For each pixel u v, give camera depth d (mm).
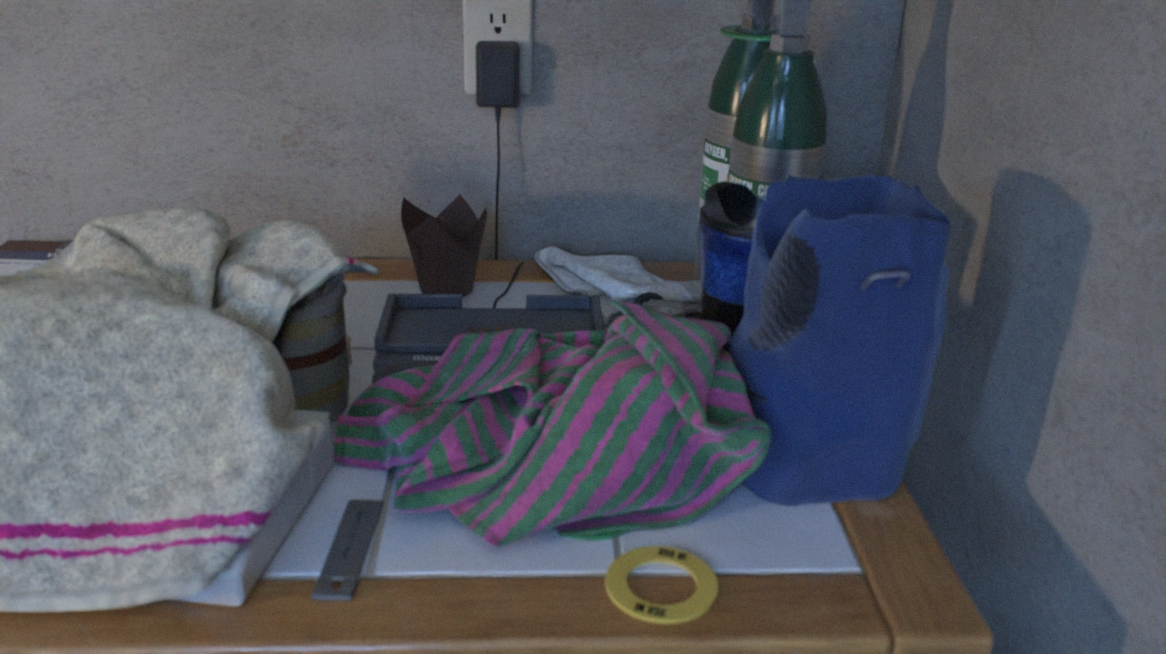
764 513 712
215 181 1108
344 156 1104
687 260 1179
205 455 628
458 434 691
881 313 658
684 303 1005
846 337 662
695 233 1165
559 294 1040
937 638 607
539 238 1157
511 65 1033
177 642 581
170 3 1026
